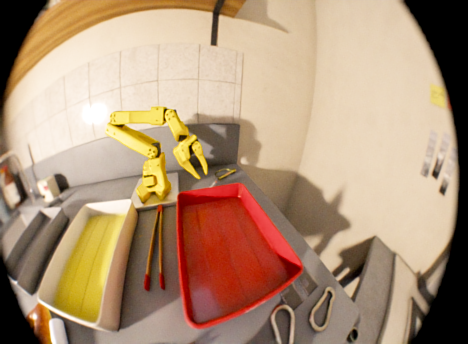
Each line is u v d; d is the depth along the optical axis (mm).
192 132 424
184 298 99
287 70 448
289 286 144
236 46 344
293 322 92
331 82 422
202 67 345
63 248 78
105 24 121
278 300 128
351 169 415
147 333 74
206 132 444
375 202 284
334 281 128
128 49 215
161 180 271
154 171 249
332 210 540
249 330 97
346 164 442
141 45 232
